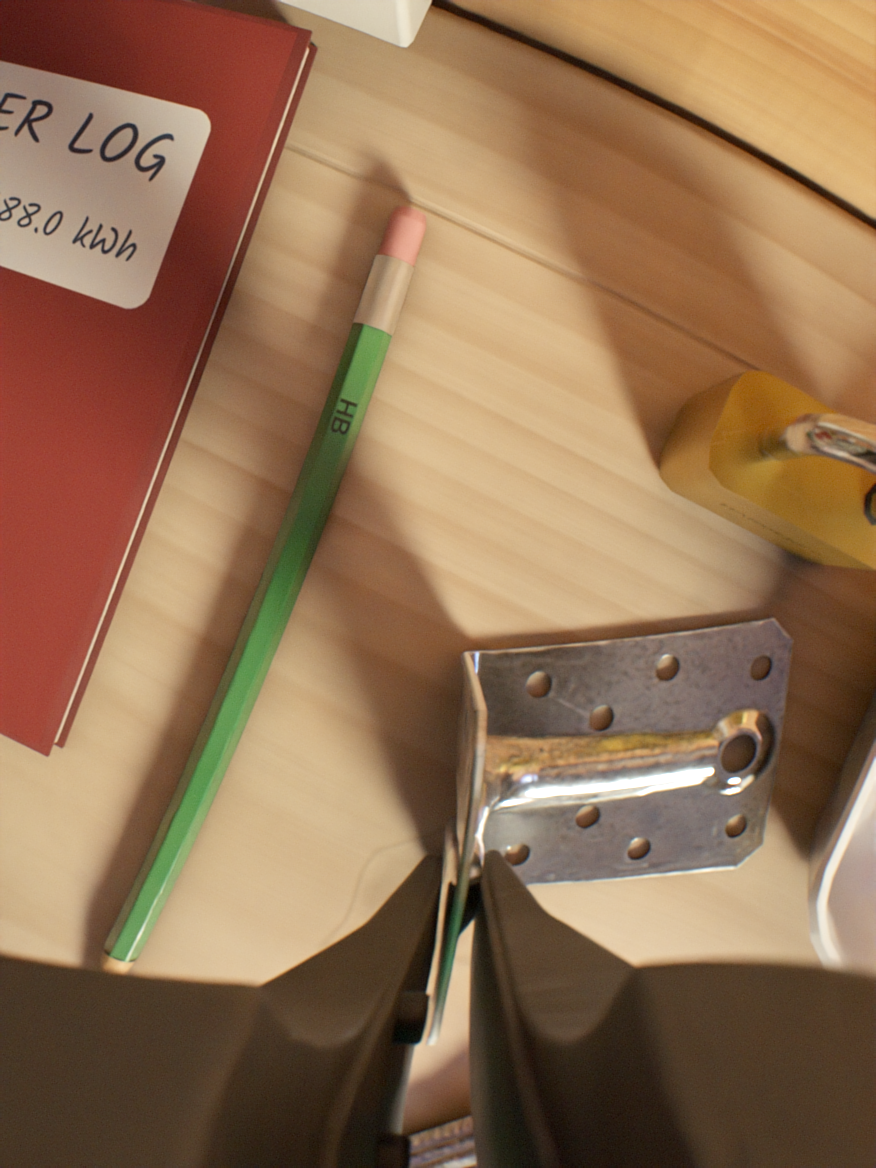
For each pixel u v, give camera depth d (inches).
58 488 7.34
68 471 7.34
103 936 6.96
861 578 5.84
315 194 7.56
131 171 7.60
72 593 7.17
